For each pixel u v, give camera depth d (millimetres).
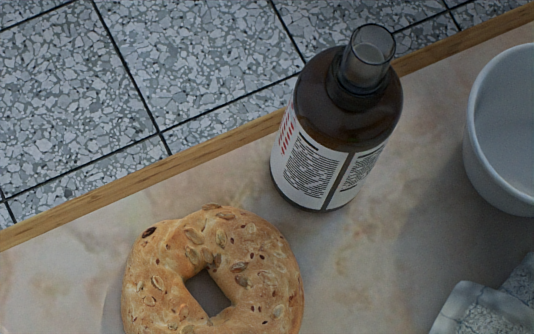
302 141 608
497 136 693
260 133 700
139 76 1630
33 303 675
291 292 651
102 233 684
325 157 606
